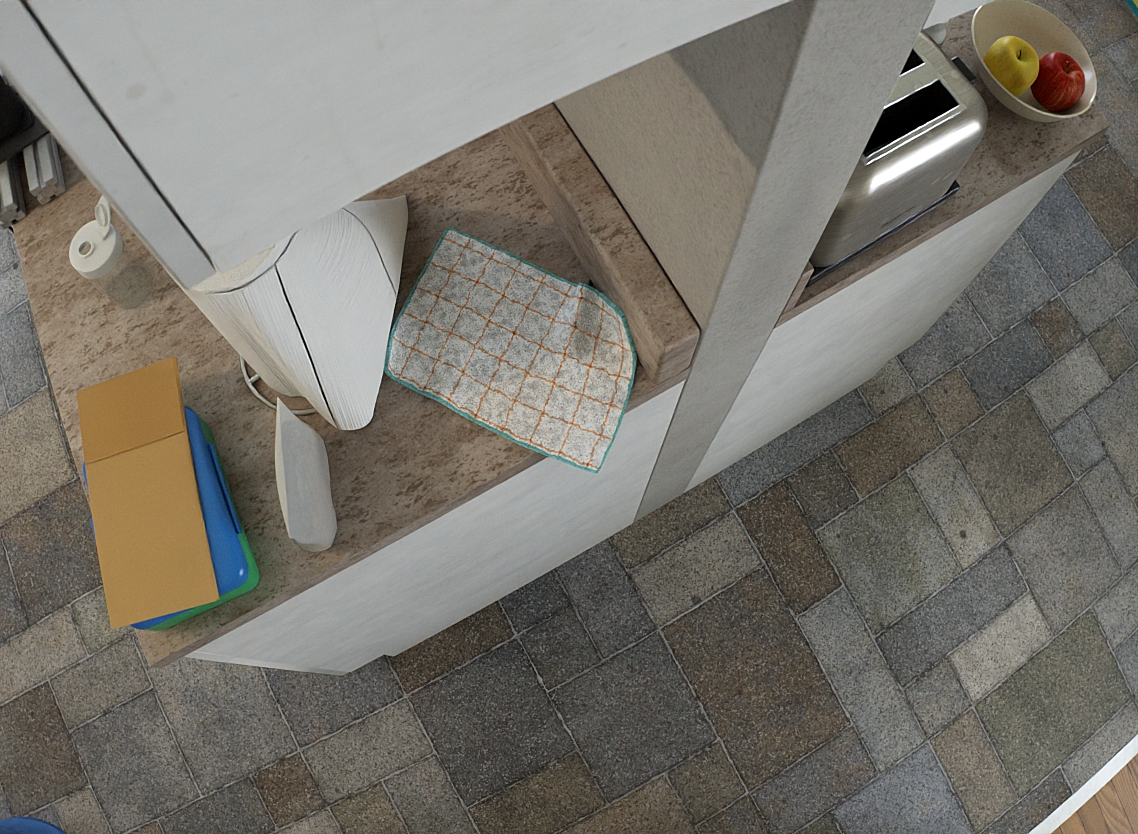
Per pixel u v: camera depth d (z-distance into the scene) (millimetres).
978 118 857
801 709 1732
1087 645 1731
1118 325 1943
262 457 966
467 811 1697
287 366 832
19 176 1087
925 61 871
